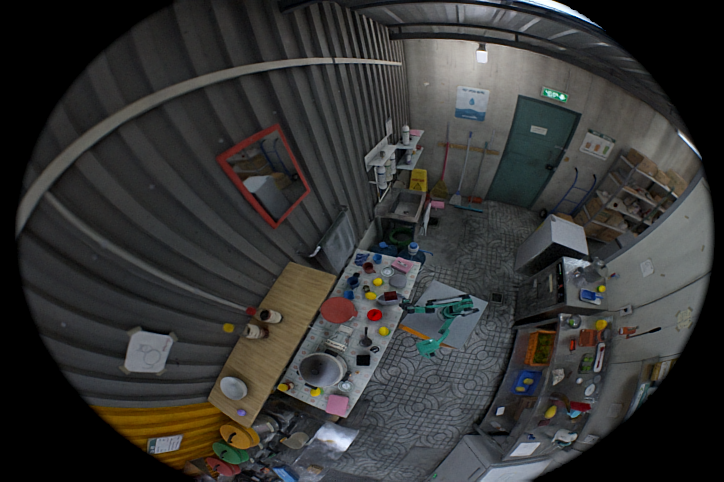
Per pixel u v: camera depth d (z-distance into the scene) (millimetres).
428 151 2498
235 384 484
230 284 612
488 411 898
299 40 394
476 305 1183
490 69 1122
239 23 176
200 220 447
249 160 518
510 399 916
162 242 349
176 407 260
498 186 2570
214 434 330
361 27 601
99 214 181
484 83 1316
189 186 396
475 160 2327
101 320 161
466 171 2554
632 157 801
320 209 1058
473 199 2852
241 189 534
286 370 1030
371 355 1054
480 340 1579
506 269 2066
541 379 958
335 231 1016
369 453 780
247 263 678
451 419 1005
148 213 294
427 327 1142
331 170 993
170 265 388
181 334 408
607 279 915
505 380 1087
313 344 1137
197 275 478
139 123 193
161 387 246
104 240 188
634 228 1271
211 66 248
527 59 793
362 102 1041
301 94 582
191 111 297
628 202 1262
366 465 631
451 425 946
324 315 1122
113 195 198
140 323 278
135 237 282
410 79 1592
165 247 368
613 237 1673
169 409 224
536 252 1593
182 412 260
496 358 1397
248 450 281
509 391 986
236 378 481
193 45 143
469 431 834
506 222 2541
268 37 299
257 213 642
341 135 979
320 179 969
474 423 896
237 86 361
